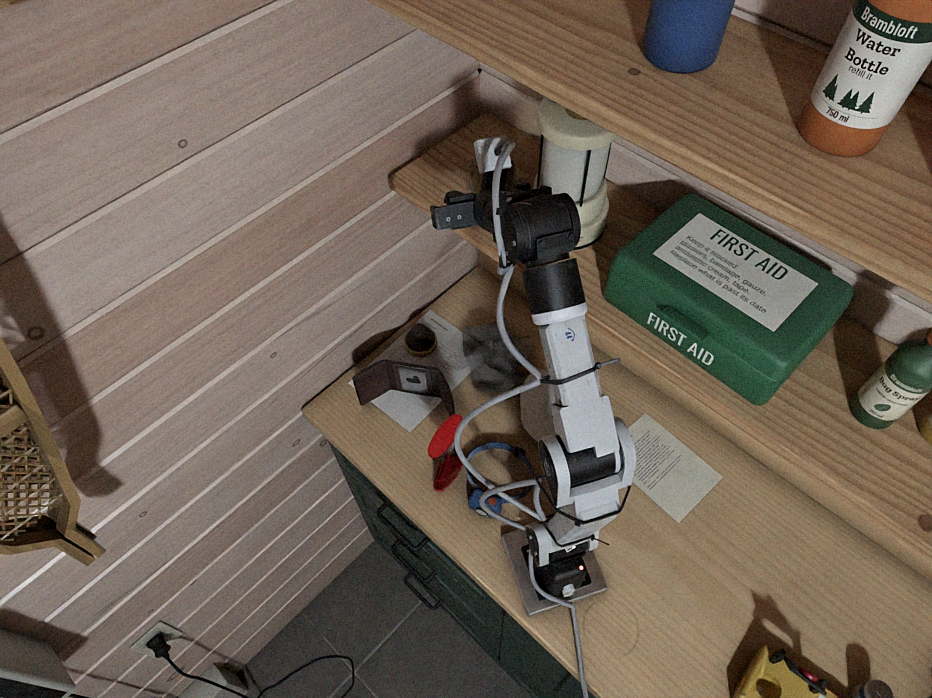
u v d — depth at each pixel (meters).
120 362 0.861
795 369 0.798
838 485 0.729
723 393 0.794
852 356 0.823
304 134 0.868
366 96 0.911
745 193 0.572
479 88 1.088
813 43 0.681
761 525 1.101
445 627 1.845
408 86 0.961
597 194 0.872
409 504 1.127
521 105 1.044
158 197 0.761
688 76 0.651
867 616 1.020
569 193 0.852
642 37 0.689
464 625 1.711
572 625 1.016
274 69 0.777
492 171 0.734
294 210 0.935
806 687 0.925
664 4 0.608
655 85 0.643
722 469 1.158
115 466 0.966
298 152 0.879
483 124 1.084
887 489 0.724
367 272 1.154
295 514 1.490
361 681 1.770
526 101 1.031
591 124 0.778
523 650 1.330
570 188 0.843
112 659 1.269
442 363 1.287
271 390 1.152
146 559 1.161
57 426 0.847
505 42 0.686
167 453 1.037
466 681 1.768
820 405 0.784
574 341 0.661
